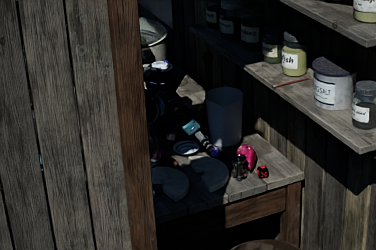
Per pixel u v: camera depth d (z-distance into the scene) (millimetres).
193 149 2793
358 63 2236
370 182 2338
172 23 3522
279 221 2995
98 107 1544
